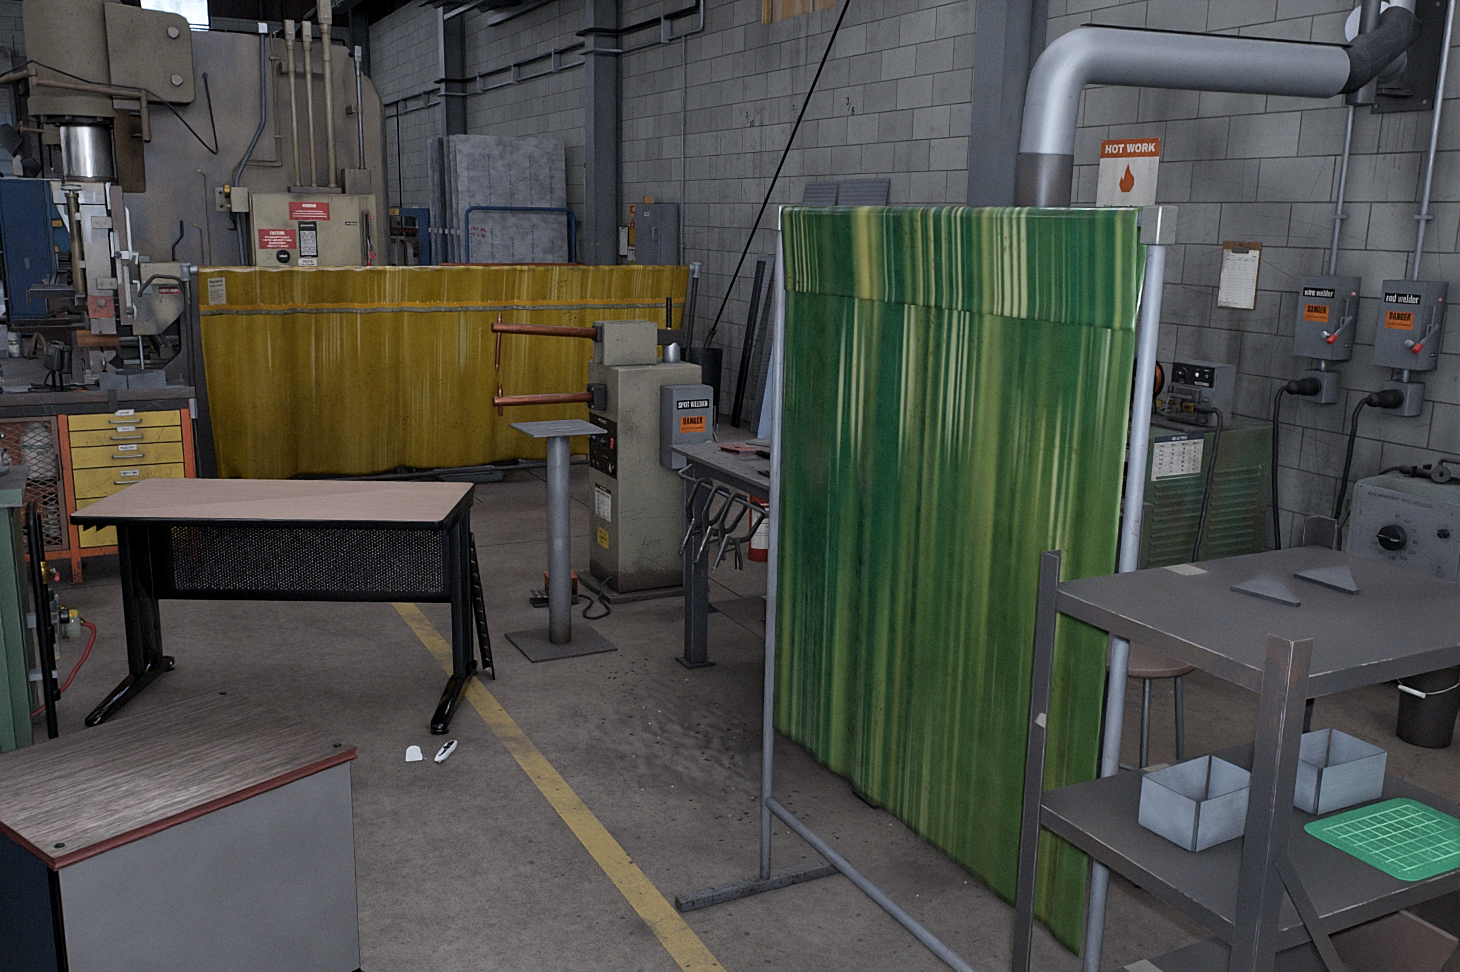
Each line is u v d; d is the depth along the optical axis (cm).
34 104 656.8
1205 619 171.9
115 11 655.5
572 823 364.2
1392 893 168.1
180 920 237.0
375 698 454.8
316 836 258.4
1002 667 234.9
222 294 659.5
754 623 468.1
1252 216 600.2
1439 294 515.8
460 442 747.6
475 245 1366.8
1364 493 486.4
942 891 331.0
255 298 666.2
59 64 649.8
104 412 575.0
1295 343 568.7
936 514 249.3
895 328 257.1
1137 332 671.6
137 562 450.7
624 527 569.1
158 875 232.2
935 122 812.8
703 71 1100.6
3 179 1601.8
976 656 242.2
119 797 237.5
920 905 324.1
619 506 566.0
